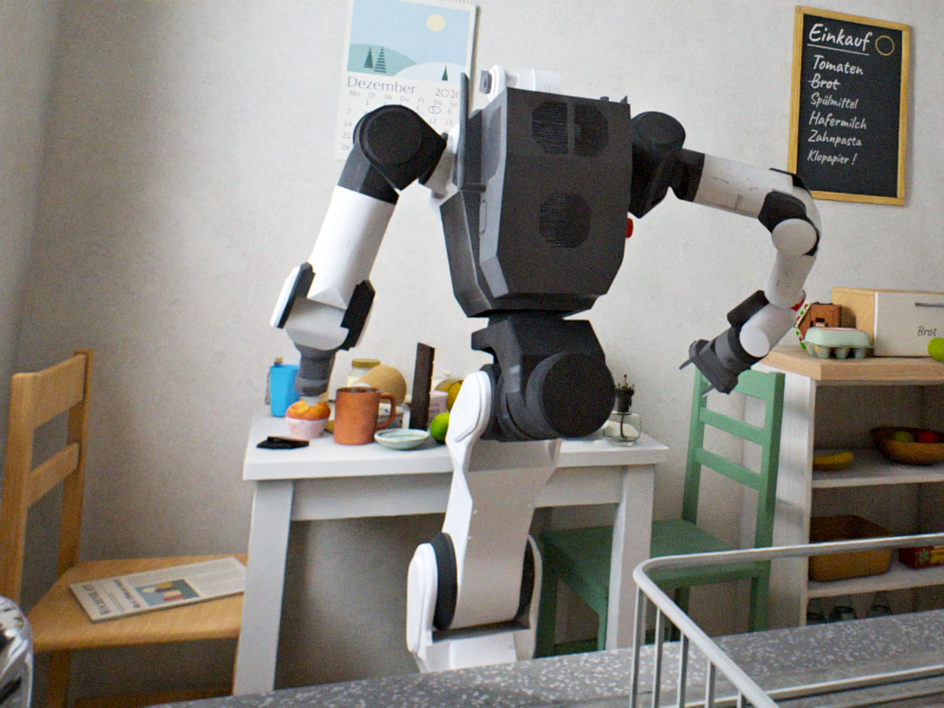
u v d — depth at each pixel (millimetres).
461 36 2373
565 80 2489
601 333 2476
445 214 1473
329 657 2161
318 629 2156
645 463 1848
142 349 2059
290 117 2214
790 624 2289
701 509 2551
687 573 2009
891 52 2903
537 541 2369
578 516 2415
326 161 2238
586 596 2003
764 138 2713
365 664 2190
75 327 2013
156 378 2066
